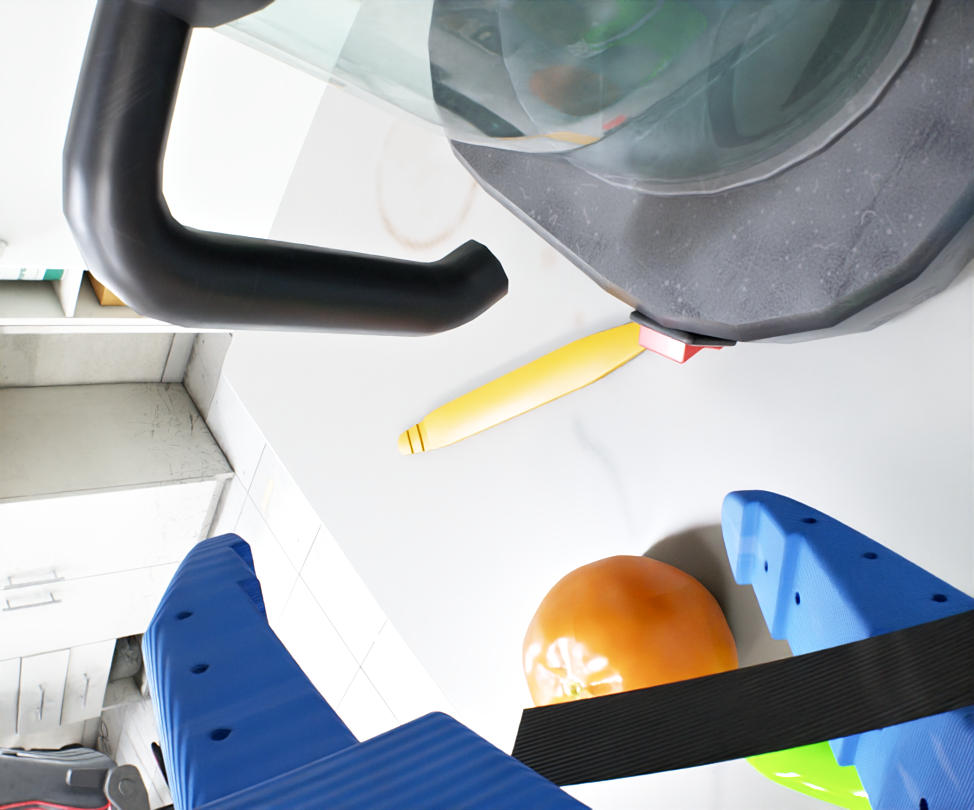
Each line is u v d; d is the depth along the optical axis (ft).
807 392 0.719
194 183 4.379
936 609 0.223
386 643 5.878
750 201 0.603
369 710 6.079
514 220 0.948
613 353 0.849
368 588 1.171
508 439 0.971
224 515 7.442
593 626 0.695
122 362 7.330
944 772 0.177
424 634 1.092
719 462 0.784
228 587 0.263
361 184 1.138
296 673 0.215
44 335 6.570
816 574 0.263
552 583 0.935
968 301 0.613
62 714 7.738
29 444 6.235
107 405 7.109
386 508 1.131
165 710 0.203
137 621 7.586
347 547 1.199
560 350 0.896
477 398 0.985
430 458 1.065
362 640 6.075
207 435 7.471
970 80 0.479
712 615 0.713
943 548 0.636
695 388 0.799
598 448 0.883
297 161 1.247
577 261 0.726
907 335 0.652
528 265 0.937
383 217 1.108
